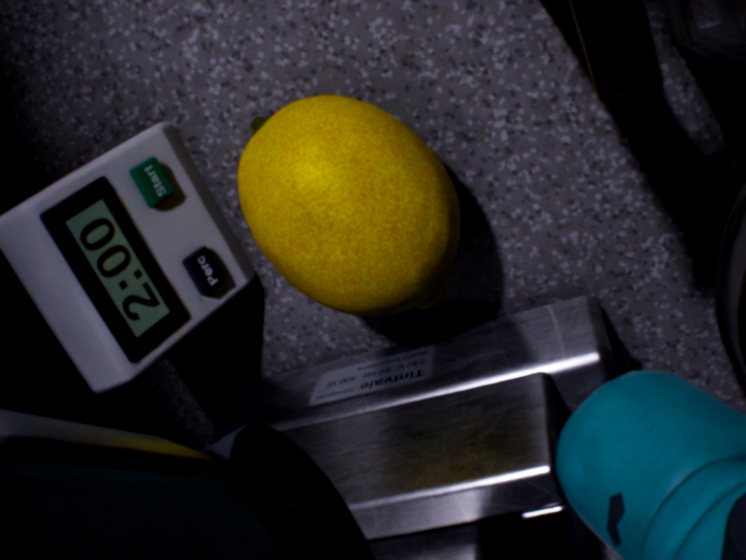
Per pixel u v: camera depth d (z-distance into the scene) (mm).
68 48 314
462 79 293
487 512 231
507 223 315
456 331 326
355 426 285
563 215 309
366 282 262
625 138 291
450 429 259
